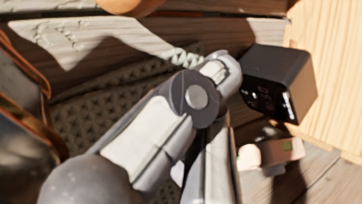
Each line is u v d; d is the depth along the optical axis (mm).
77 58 142
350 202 332
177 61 180
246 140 298
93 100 145
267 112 243
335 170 415
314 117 260
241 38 230
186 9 181
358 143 221
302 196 354
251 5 225
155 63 168
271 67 194
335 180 387
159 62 170
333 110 240
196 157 52
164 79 174
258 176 355
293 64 182
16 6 112
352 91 220
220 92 55
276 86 188
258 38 247
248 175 333
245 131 290
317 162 444
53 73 135
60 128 133
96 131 153
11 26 113
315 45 245
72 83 145
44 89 87
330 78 237
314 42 245
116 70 152
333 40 227
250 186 349
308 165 435
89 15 632
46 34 126
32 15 518
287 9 266
